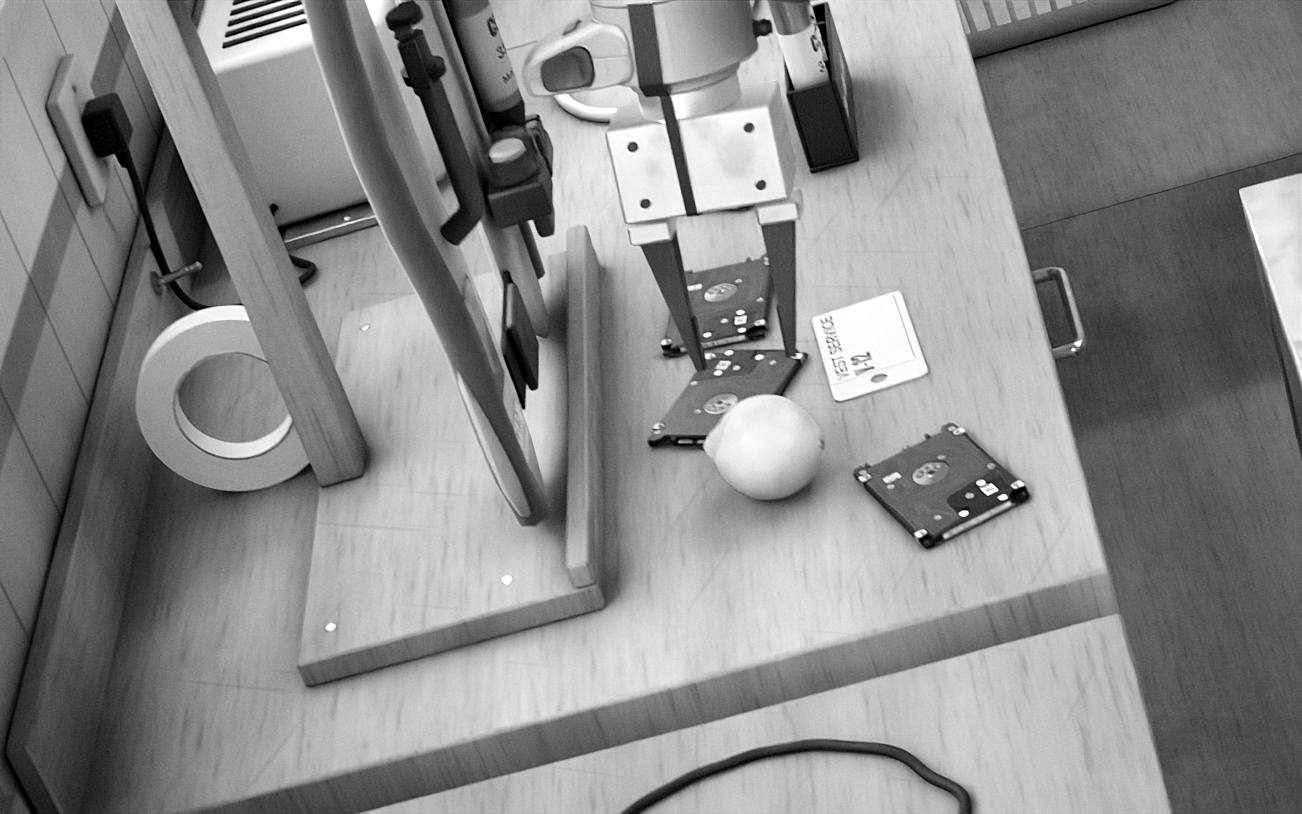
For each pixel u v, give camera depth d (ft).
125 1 5.878
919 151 7.053
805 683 5.608
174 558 6.511
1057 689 5.256
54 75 7.124
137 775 5.865
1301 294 6.430
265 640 6.134
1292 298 6.427
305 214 7.629
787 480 5.913
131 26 5.905
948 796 5.105
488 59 6.430
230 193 6.094
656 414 6.419
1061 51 13.830
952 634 5.564
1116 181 12.690
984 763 5.149
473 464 6.350
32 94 6.920
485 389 5.781
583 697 5.651
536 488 5.986
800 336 6.512
